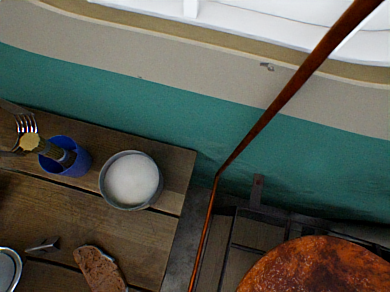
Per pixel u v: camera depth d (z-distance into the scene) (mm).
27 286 478
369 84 215
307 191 699
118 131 577
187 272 1188
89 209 522
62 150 462
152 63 272
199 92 307
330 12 195
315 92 242
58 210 519
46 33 269
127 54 268
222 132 422
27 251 468
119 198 471
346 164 410
